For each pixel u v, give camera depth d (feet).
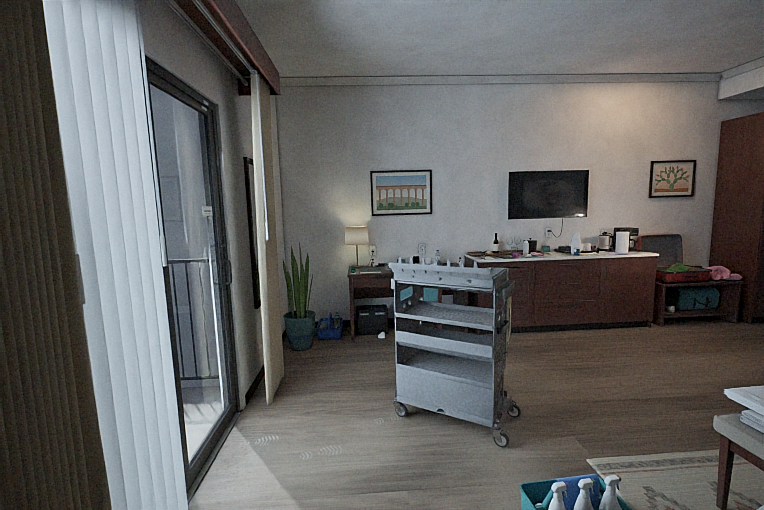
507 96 14.087
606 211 14.879
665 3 9.048
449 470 6.673
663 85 14.365
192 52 6.814
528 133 14.310
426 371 7.874
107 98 3.800
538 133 14.331
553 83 14.122
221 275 8.110
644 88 14.339
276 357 9.678
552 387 9.541
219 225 8.087
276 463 6.986
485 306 13.204
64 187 2.805
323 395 9.466
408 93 13.871
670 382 9.625
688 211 15.072
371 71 13.047
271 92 9.433
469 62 12.473
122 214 4.139
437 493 6.150
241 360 8.905
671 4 9.103
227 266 8.380
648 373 10.155
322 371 10.856
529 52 11.781
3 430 2.320
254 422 8.353
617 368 10.508
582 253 13.852
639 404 8.637
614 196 14.819
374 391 9.596
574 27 10.167
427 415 8.435
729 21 10.076
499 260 12.962
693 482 6.204
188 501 6.129
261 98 8.514
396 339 8.136
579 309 13.408
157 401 4.674
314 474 6.669
